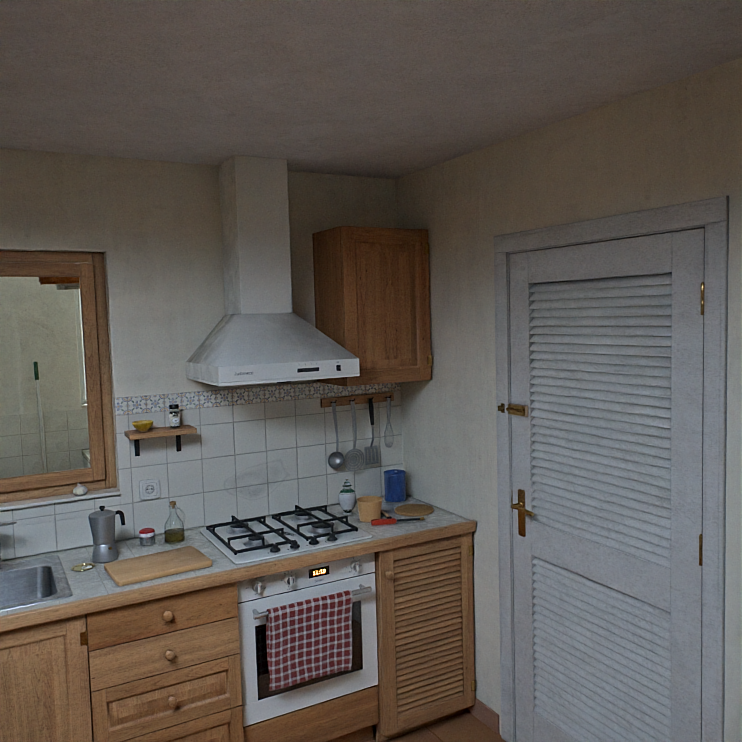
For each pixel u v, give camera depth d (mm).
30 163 2769
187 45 1753
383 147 2874
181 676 2549
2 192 2729
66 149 2769
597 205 2425
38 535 2847
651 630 2347
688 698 2232
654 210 2210
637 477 2361
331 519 3049
